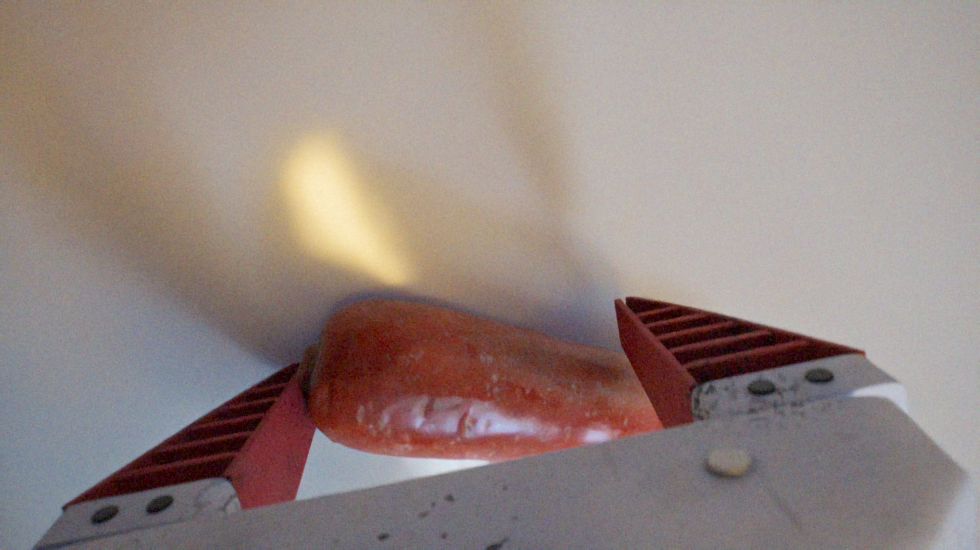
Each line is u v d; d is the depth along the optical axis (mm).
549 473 98
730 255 227
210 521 103
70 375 185
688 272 224
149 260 187
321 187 196
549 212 212
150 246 187
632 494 90
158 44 182
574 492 93
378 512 97
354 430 165
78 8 177
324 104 194
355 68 195
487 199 207
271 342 197
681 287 224
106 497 134
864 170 236
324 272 198
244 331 195
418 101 199
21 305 181
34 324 182
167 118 185
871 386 113
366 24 194
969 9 240
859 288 240
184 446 145
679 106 218
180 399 192
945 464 85
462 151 204
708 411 117
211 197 189
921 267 245
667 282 223
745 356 134
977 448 260
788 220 231
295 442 165
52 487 187
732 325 152
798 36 225
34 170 179
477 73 203
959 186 246
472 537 88
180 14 183
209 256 191
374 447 170
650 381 160
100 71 180
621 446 101
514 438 175
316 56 192
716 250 226
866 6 230
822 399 103
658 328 162
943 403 254
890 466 86
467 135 204
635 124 215
